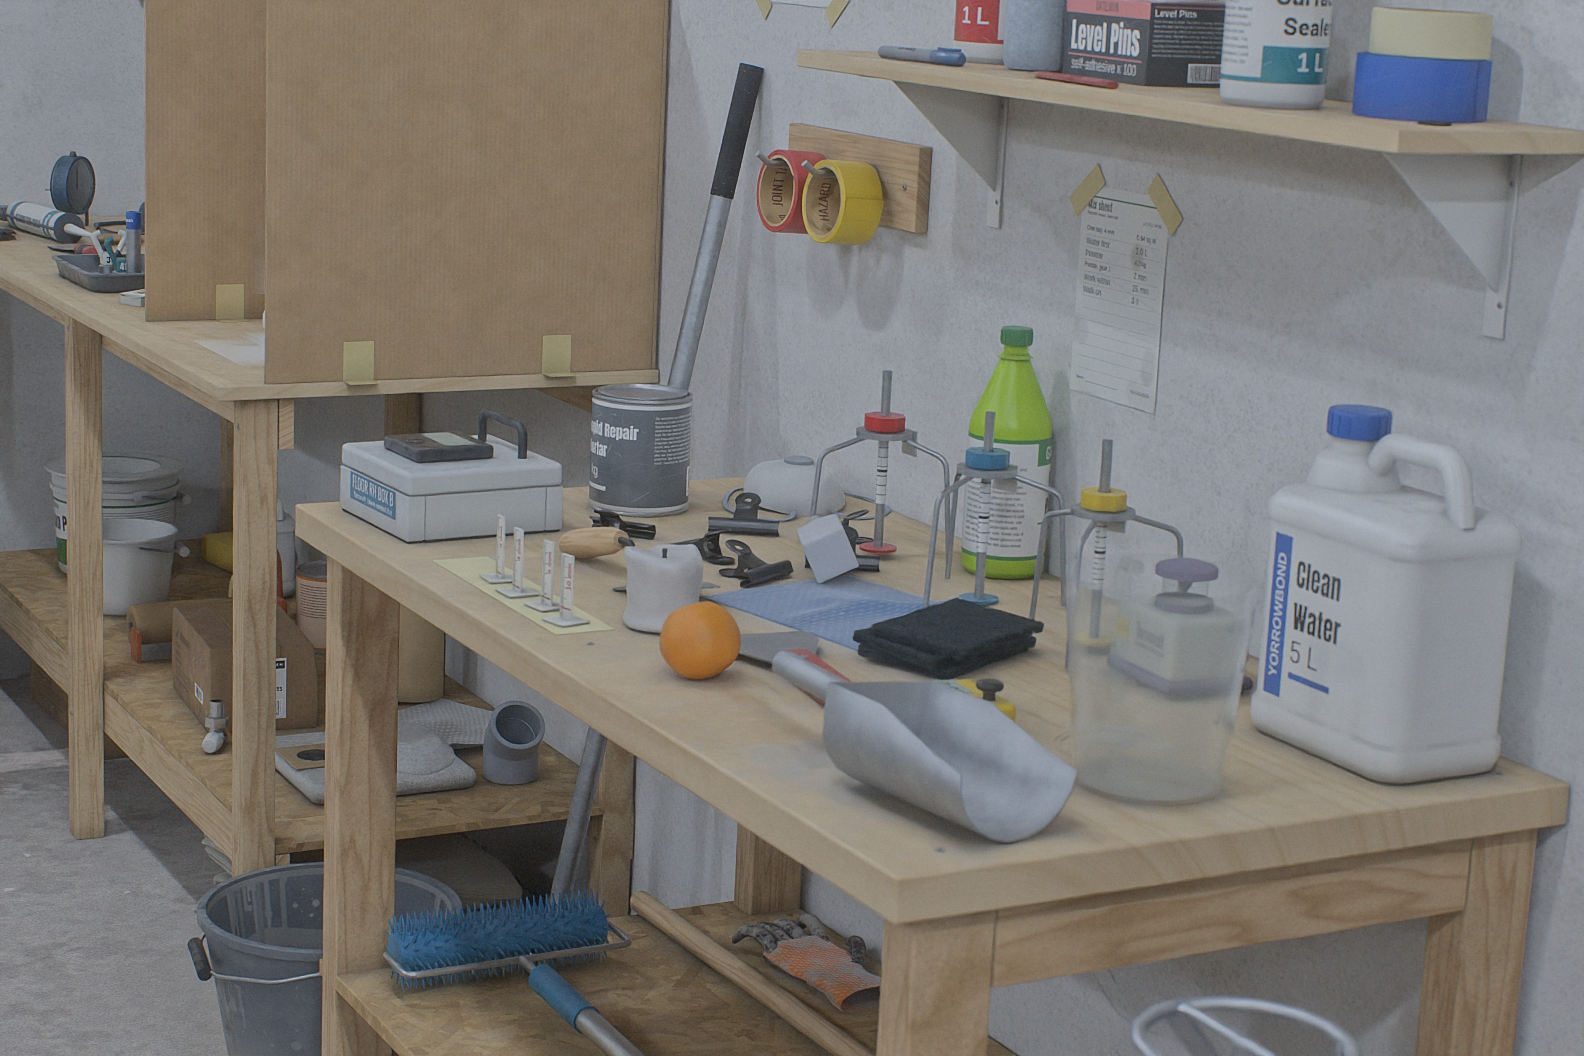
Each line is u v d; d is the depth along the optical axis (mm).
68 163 4890
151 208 3887
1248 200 2608
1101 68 2612
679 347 3448
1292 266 2558
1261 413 2611
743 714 2361
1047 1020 2996
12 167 5034
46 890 4146
